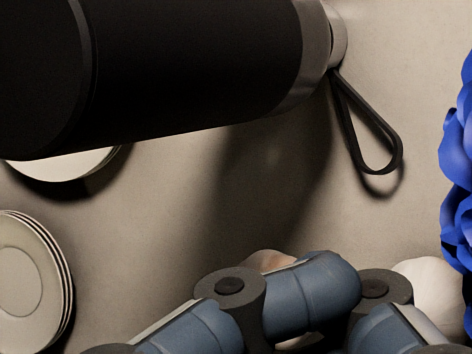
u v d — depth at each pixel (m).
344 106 0.486
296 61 0.382
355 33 0.489
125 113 0.275
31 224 0.606
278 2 0.372
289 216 0.525
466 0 0.456
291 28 0.375
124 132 0.287
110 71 0.258
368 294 0.178
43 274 0.607
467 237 0.285
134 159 0.578
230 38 0.324
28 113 0.261
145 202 0.578
